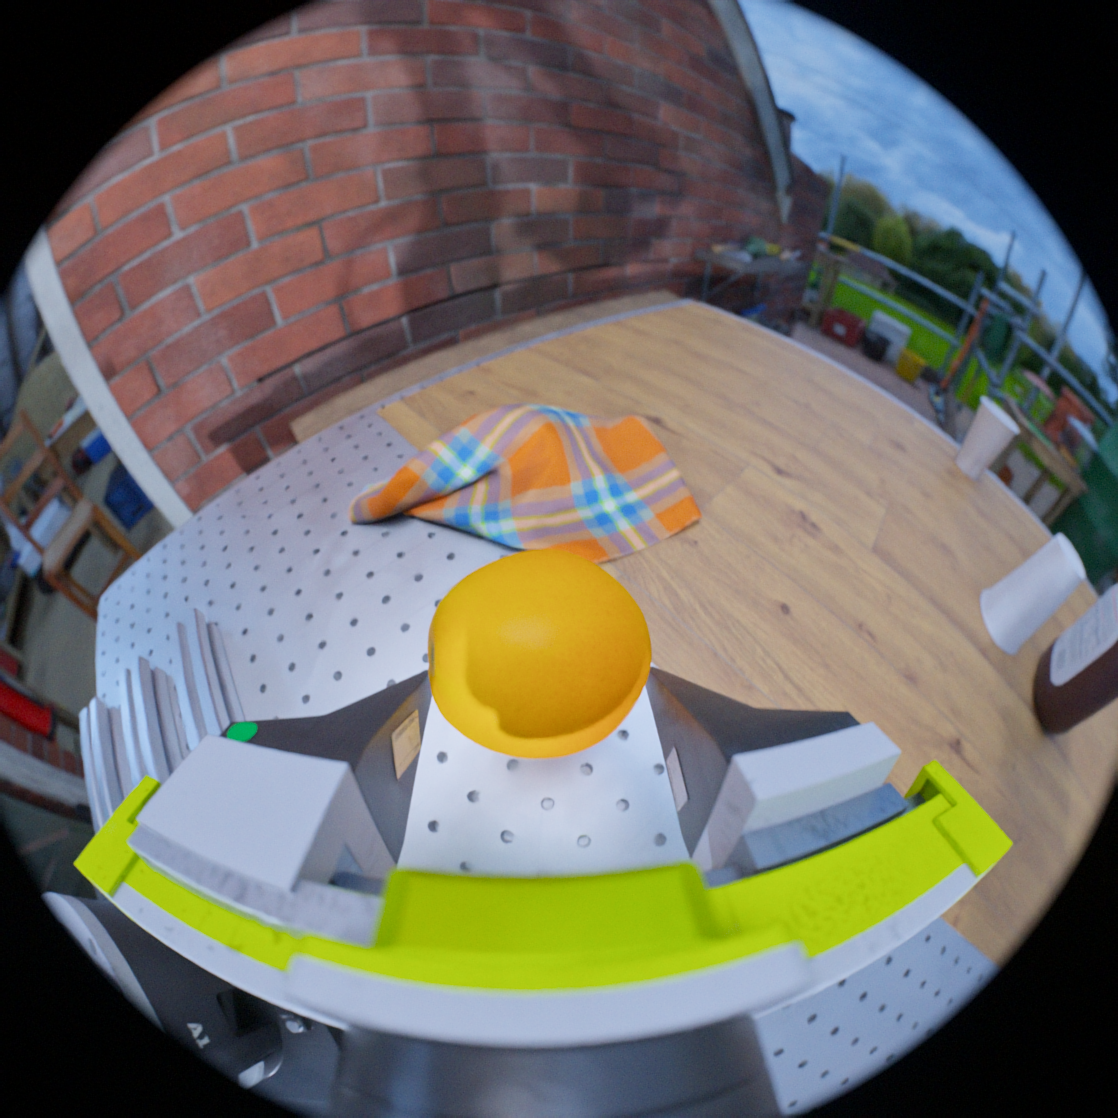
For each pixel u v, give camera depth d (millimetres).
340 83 219
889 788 53
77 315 187
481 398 371
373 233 468
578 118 478
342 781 55
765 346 487
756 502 278
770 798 51
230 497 301
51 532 1108
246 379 483
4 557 1025
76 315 185
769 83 504
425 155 409
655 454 297
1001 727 144
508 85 358
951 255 23641
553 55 324
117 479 1335
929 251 27971
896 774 148
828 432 346
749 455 314
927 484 303
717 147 711
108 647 197
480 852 148
